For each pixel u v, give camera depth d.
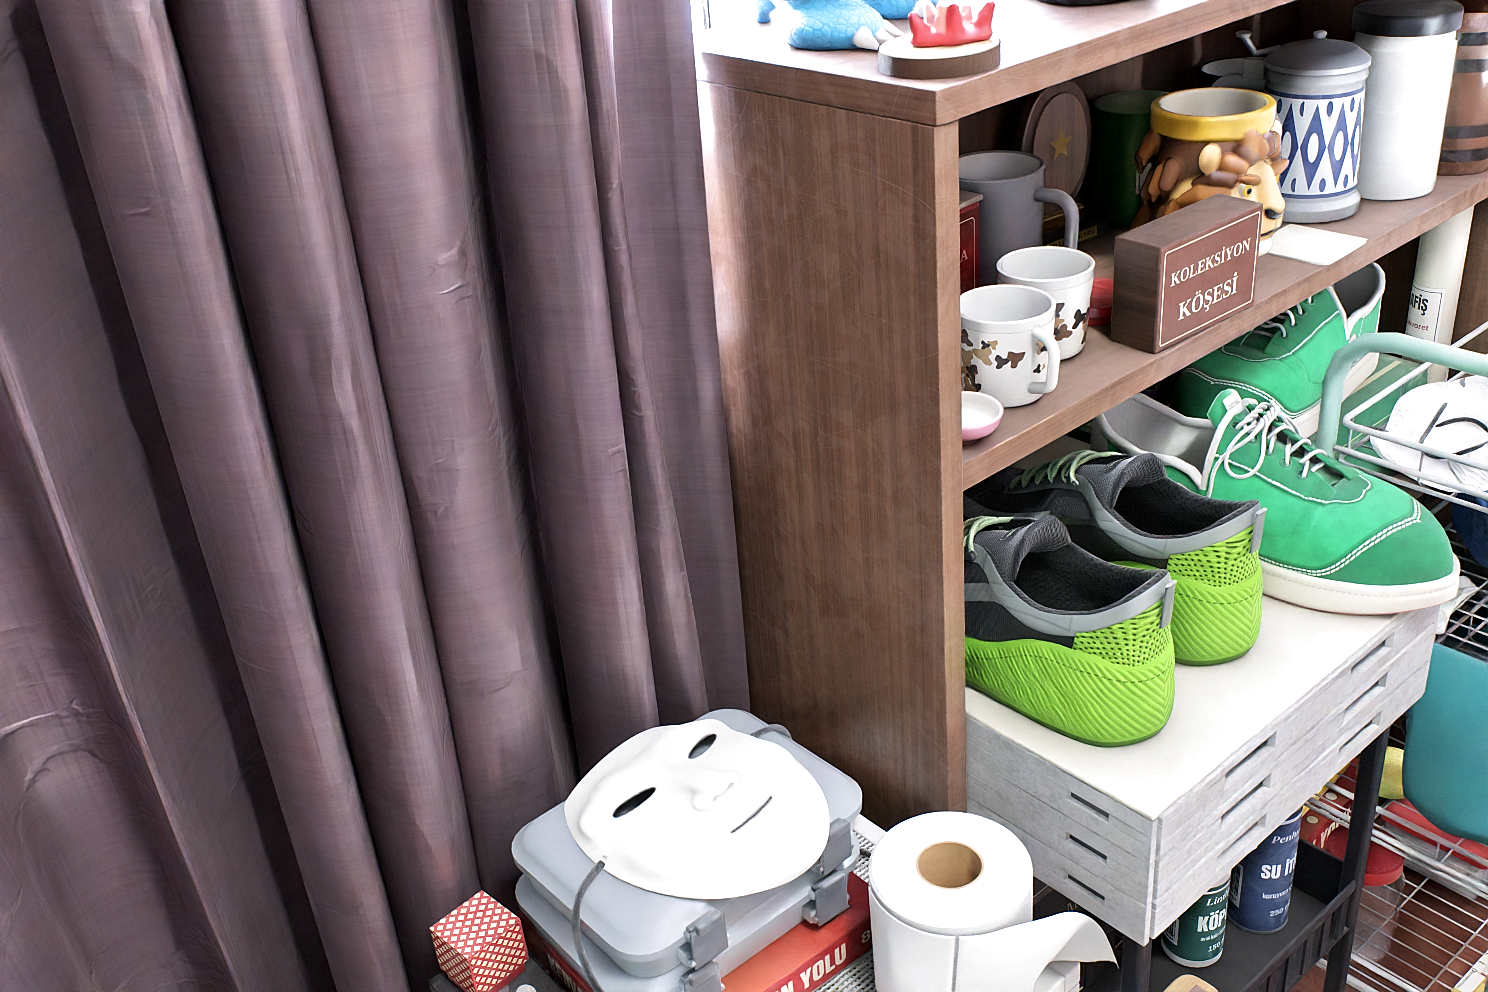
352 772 0.911
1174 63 1.309
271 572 0.760
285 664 0.790
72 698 0.817
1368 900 1.616
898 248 0.835
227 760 0.891
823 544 1.010
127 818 0.863
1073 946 0.897
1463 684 1.167
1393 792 1.352
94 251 0.744
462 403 0.825
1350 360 1.132
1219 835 0.964
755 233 0.933
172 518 0.821
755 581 1.099
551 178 0.816
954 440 0.880
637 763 0.920
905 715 1.013
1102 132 1.220
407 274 0.781
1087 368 1.002
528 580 0.991
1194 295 1.016
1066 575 1.005
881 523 0.949
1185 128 1.067
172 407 0.729
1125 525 1.015
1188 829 0.928
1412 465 1.163
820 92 0.835
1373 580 1.038
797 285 0.920
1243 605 0.993
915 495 0.910
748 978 0.892
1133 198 1.227
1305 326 1.283
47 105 0.705
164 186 0.658
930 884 0.862
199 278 0.681
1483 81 1.231
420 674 0.848
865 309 0.878
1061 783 0.948
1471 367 1.056
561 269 0.841
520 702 0.929
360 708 0.860
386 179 0.756
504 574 0.886
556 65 0.785
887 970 0.873
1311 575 1.056
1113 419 1.207
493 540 0.872
